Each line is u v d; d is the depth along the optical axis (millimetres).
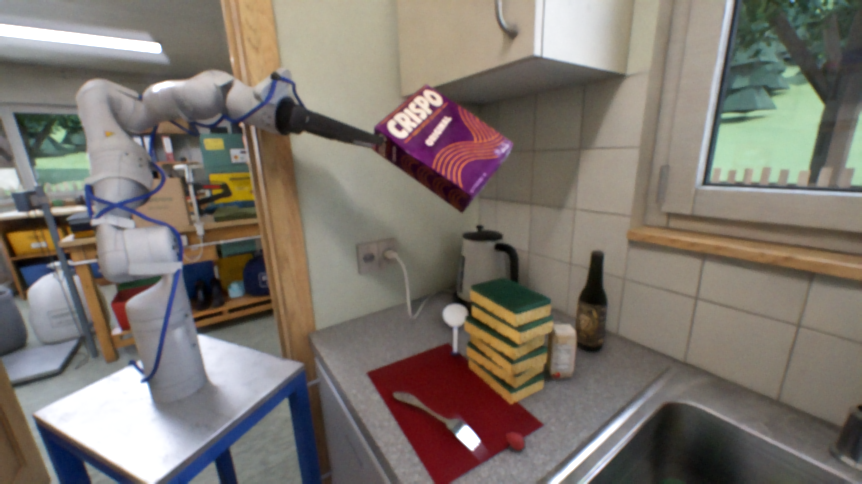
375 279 964
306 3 730
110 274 539
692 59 626
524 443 503
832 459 472
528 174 947
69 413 602
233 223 2545
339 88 804
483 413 579
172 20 2591
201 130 4511
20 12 2373
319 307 883
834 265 490
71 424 576
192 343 640
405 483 461
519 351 571
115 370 2219
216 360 747
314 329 874
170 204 2326
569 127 820
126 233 558
